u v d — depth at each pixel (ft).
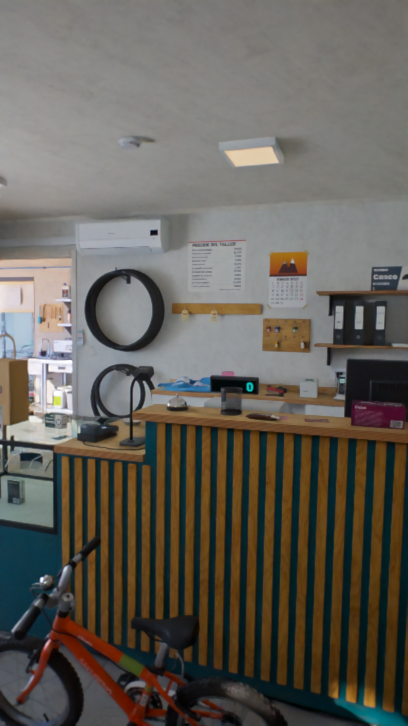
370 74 6.086
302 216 12.502
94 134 8.160
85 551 5.411
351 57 5.708
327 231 12.342
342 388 11.573
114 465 6.480
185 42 5.450
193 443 6.063
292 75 6.133
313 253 12.490
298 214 12.529
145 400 14.289
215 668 6.254
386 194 11.609
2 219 15.197
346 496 5.573
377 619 5.536
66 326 22.964
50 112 7.333
